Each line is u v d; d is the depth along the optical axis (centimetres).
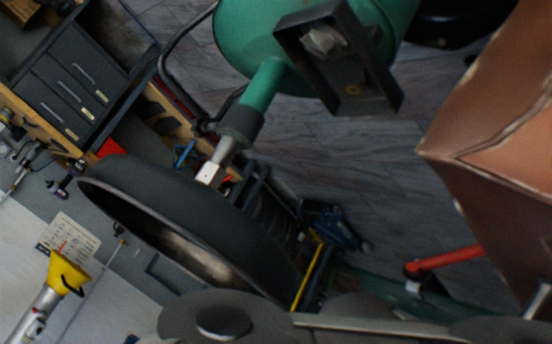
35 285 238.1
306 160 221.9
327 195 241.2
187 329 5.8
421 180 175.4
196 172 296.5
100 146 207.5
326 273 356.2
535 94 27.2
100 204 75.5
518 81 28.6
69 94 189.6
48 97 184.3
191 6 172.9
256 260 42.8
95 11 228.1
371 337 5.1
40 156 241.3
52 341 242.7
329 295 341.6
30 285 236.6
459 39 106.1
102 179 51.7
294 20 57.8
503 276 39.7
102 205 75.9
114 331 264.4
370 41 55.4
